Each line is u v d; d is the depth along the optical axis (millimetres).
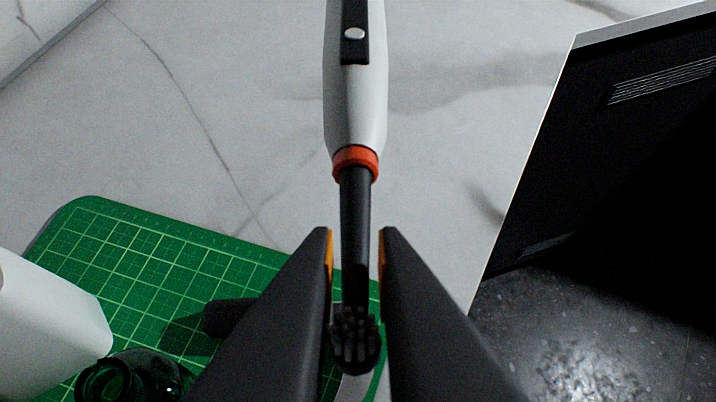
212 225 510
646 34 777
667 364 1349
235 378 86
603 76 789
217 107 596
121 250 492
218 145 565
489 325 1416
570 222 1274
